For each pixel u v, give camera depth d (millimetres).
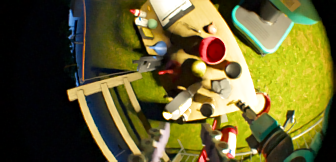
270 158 60
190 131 1346
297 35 281
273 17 278
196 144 1341
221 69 397
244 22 498
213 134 90
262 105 594
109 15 2041
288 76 473
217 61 322
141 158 56
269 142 82
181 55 495
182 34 460
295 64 388
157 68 579
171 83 577
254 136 127
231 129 604
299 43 290
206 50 396
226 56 370
